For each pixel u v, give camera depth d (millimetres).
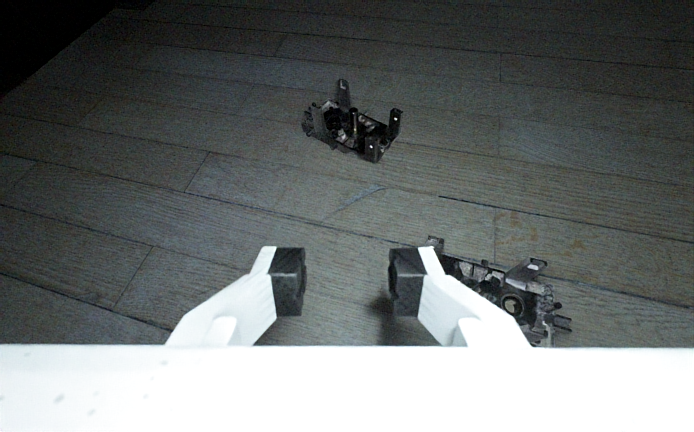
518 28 424
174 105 389
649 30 400
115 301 258
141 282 266
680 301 227
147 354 54
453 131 332
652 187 279
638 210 268
